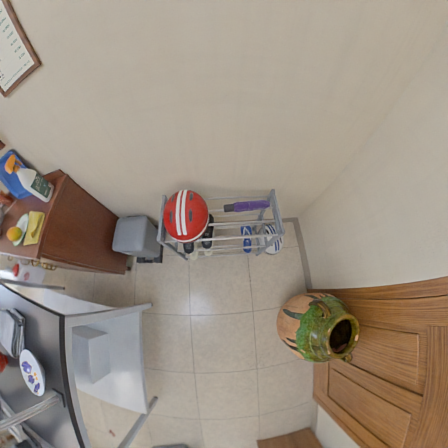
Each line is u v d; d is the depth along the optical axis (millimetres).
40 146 336
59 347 238
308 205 1061
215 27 185
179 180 722
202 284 1125
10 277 927
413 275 288
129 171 612
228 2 130
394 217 389
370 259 514
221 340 946
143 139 471
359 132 436
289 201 991
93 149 452
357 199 593
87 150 446
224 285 1124
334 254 788
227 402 711
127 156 529
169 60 248
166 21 157
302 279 1133
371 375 325
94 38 136
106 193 735
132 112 365
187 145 530
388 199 413
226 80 317
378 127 386
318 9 113
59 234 483
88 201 696
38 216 382
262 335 958
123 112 356
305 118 423
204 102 377
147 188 750
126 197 801
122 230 879
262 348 913
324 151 562
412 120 230
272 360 866
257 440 504
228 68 285
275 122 450
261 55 249
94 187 666
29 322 243
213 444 493
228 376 818
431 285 209
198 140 513
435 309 172
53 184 487
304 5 114
